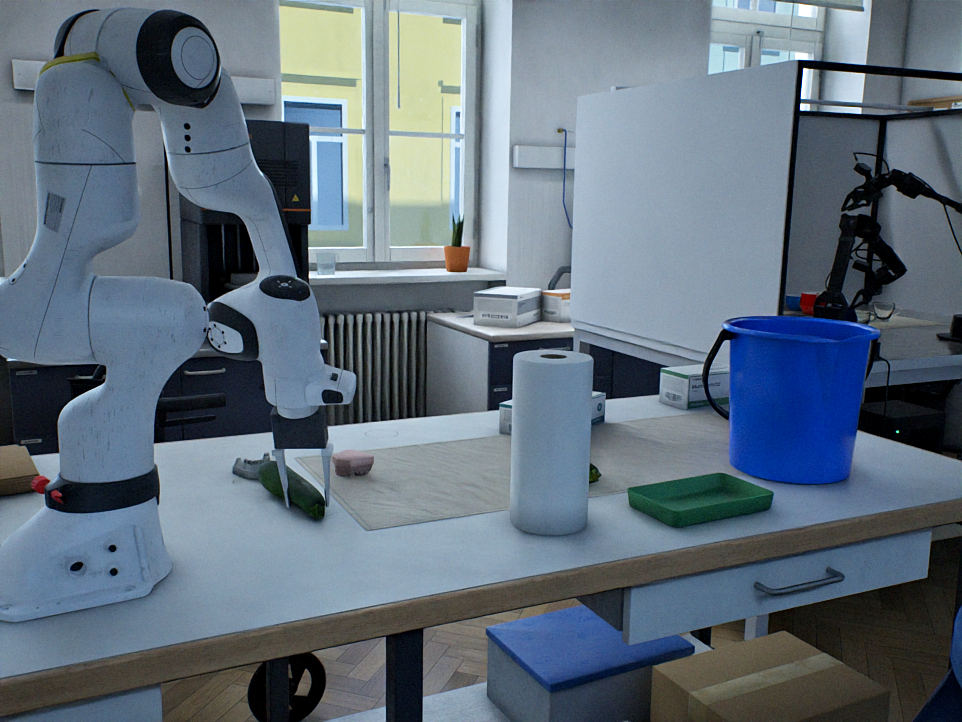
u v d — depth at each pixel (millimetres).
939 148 3919
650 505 1447
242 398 3364
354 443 1849
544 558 1283
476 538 1353
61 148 1045
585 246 3516
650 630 1365
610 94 3302
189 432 3302
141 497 1163
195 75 1084
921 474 1712
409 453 1782
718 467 1726
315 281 4052
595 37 4470
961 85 5056
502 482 1612
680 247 2986
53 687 971
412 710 1224
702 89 2843
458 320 4087
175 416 3272
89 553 1126
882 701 1784
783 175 2553
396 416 4408
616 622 1373
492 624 2952
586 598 1447
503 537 1359
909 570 1596
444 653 2763
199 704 2477
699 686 1787
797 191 4033
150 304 1114
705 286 2883
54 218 1068
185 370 3260
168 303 1121
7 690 952
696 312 2931
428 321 4289
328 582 1194
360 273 4288
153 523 1189
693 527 1414
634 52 4578
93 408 1122
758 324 1806
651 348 3176
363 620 1114
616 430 1983
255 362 3363
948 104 5117
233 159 1223
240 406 3366
